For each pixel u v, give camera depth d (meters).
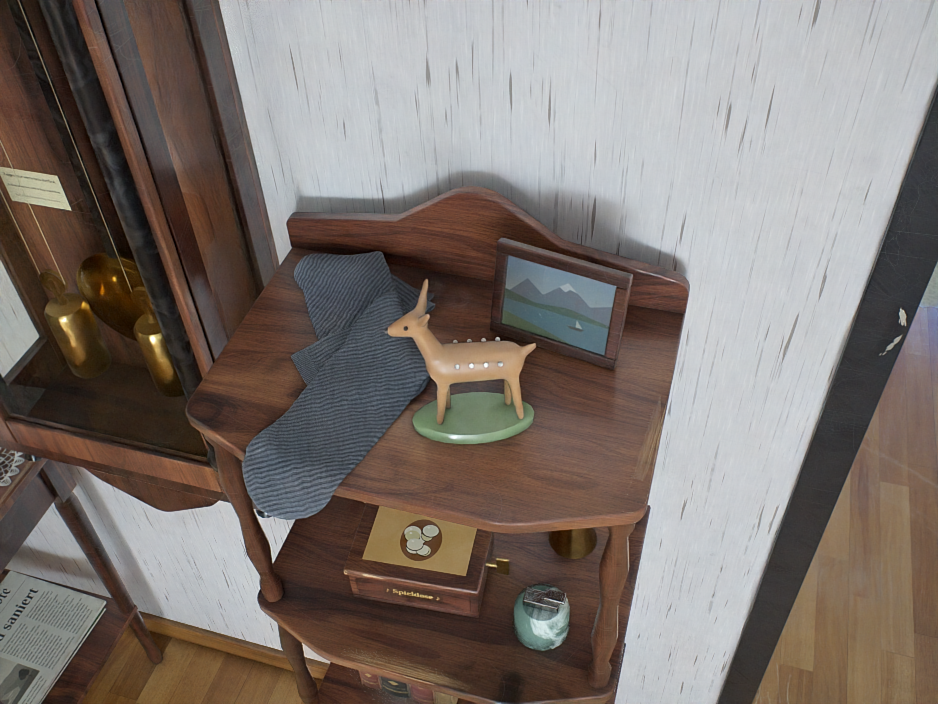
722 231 0.897
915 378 2.465
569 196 0.921
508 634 1.060
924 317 2.625
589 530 1.116
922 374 2.474
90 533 1.629
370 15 0.846
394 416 0.841
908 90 0.752
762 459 1.104
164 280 0.893
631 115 0.839
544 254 0.845
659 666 1.517
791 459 1.089
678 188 0.878
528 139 0.889
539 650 1.045
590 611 1.077
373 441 0.820
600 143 0.869
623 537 0.806
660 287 0.912
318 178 1.000
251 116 0.967
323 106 0.932
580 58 0.815
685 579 1.323
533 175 0.916
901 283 0.866
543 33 0.809
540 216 0.948
